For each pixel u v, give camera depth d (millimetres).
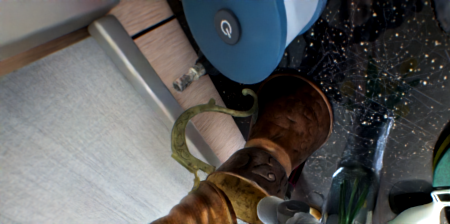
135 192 229
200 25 142
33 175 166
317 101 270
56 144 175
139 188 232
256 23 130
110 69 202
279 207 150
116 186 214
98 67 194
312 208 495
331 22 217
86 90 188
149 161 239
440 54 207
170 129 255
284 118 251
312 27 226
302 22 174
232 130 374
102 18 182
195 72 189
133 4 230
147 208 242
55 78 171
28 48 164
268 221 158
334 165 369
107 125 203
